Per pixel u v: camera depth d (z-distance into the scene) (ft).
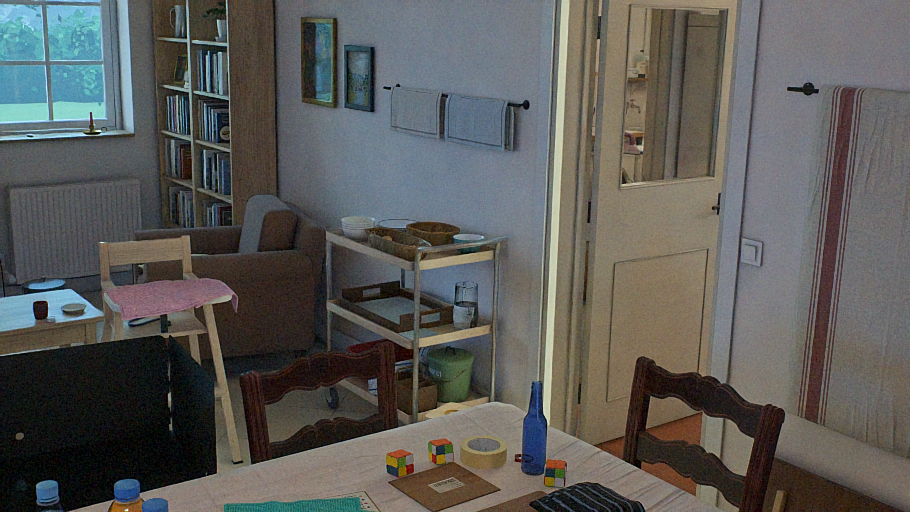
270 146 19.801
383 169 16.911
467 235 14.653
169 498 7.485
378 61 16.650
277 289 16.869
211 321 13.814
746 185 11.042
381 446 8.485
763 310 11.054
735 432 11.563
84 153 21.562
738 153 11.030
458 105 14.623
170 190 22.522
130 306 12.557
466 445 8.363
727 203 11.227
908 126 9.214
